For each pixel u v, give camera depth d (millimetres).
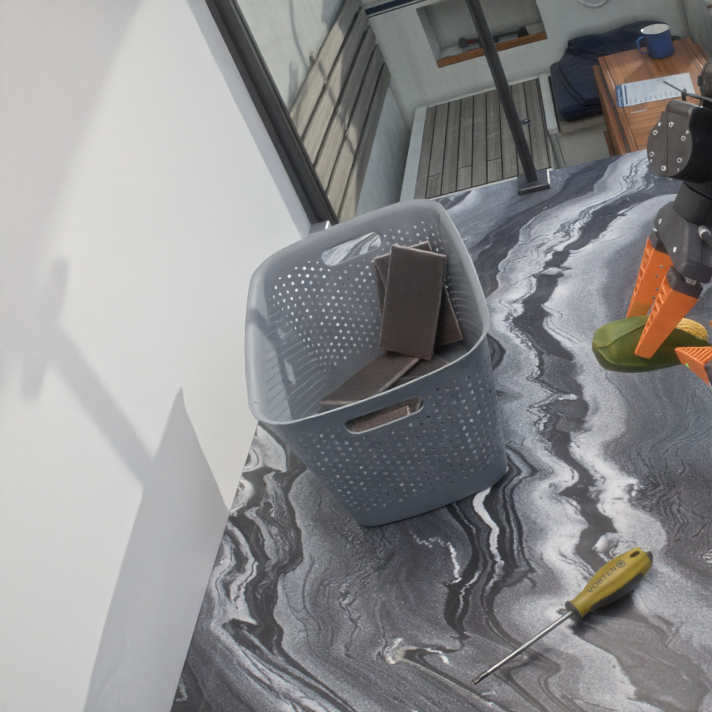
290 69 2202
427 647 884
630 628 807
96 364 951
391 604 947
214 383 1199
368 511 1019
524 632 854
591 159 2816
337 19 2681
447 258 1161
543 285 1300
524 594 891
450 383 890
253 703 905
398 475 973
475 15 1344
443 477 989
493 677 826
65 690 779
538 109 2913
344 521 1076
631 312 933
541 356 1177
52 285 900
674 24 2947
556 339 1192
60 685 774
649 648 781
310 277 1214
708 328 1090
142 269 1078
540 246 1384
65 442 873
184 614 1010
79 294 944
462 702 816
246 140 1455
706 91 774
